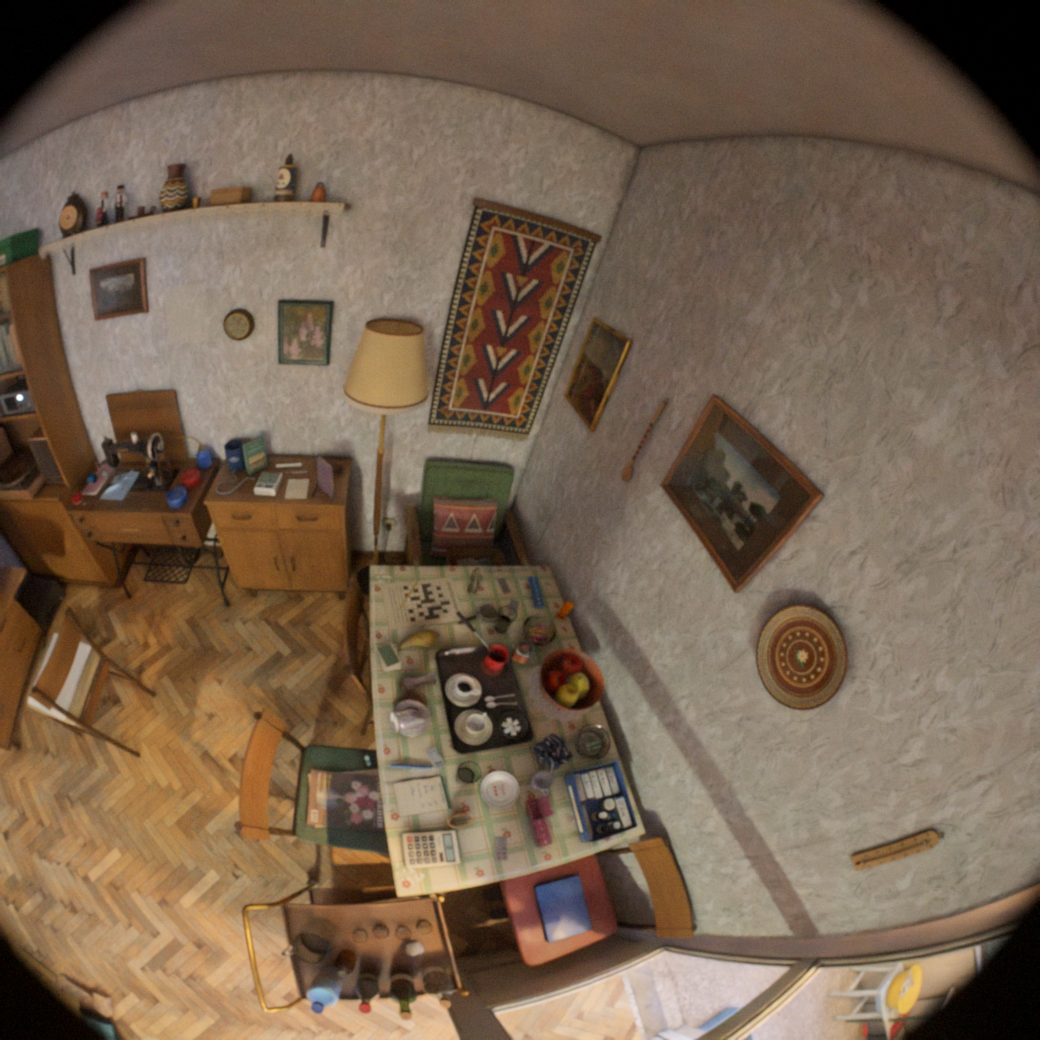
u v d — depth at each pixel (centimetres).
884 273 38.3
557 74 57.2
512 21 32.9
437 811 88.4
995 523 26.0
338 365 150.6
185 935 56.2
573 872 100.3
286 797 126.0
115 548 146.2
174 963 41.9
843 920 28.9
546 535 189.8
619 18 25.1
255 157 74.5
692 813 83.1
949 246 22.4
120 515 119.9
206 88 42.3
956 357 29.3
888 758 38.3
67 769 78.0
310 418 165.2
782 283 63.1
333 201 98.9
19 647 84.9
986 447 26.8
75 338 87.9
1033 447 17.8
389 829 80.8
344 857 114.7
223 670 157.7
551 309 152.6
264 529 158.7
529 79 63.6
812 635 60.3
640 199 107.0
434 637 126.2
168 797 100.6
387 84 67.5
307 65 49.9
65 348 87.6
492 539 210.3
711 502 91.0
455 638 134.0
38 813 50.8
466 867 77.6
